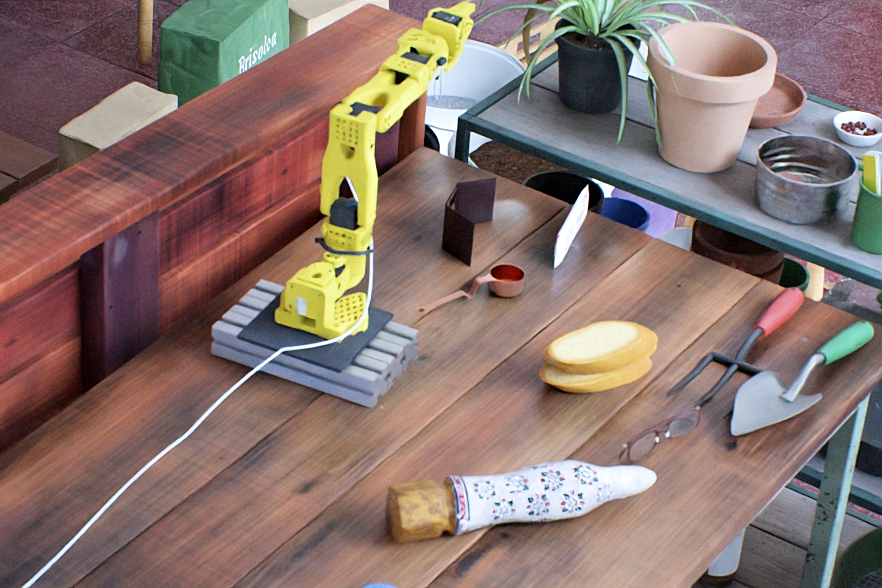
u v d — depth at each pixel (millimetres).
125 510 2499
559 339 2716
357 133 2650
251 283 2885
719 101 3024
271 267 2918
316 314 2688
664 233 3450
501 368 2767
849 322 2899
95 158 2812
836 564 3366
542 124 3204
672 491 2589
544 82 3307
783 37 5226
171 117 2908
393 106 2686
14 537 2450
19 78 4835
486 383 2739
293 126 2944
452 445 2634
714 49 3151
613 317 2874
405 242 2988
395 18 3177
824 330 2880
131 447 2592
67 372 2827
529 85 3177
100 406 2652
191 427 2630
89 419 2630
